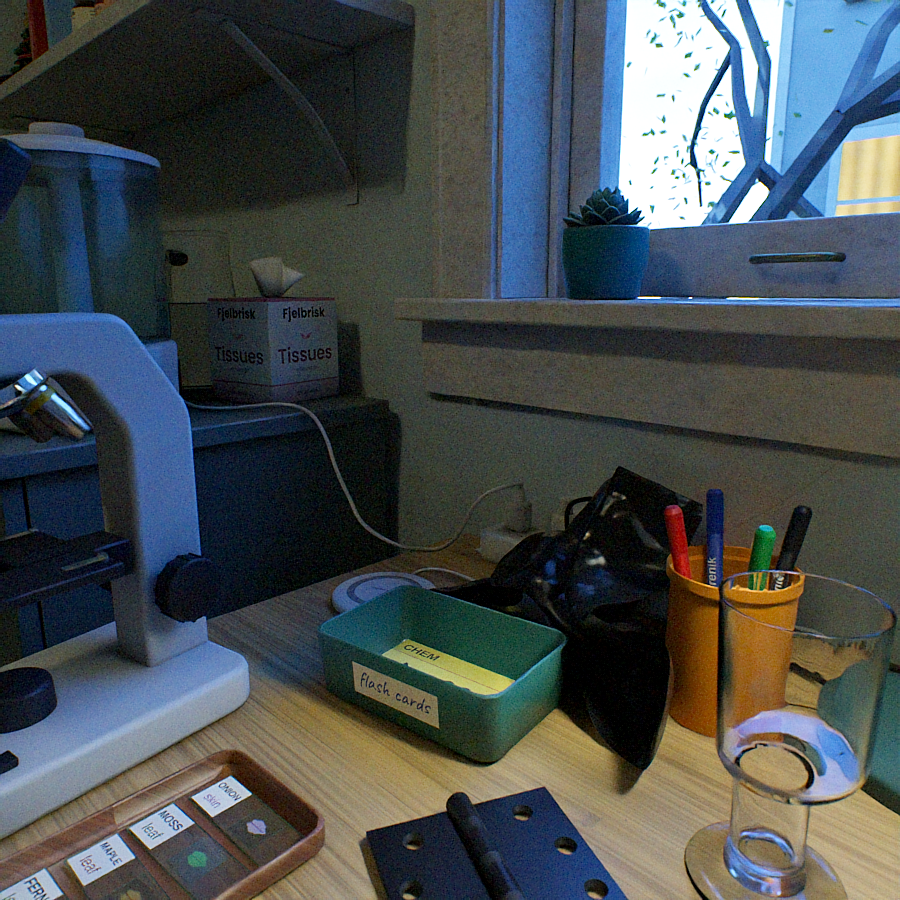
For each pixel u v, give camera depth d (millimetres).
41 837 374
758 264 678
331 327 916
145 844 362
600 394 689
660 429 665
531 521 736
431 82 776
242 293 1154
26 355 389
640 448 683
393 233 881
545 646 494
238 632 596
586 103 780
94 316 418
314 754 440
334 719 475
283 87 841
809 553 587
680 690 465
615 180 804
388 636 555
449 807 382
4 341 380
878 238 605
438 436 879
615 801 398
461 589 571
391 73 842
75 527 670
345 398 913
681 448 653
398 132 849
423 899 328
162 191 1297
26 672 432
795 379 561
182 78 998
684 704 463
